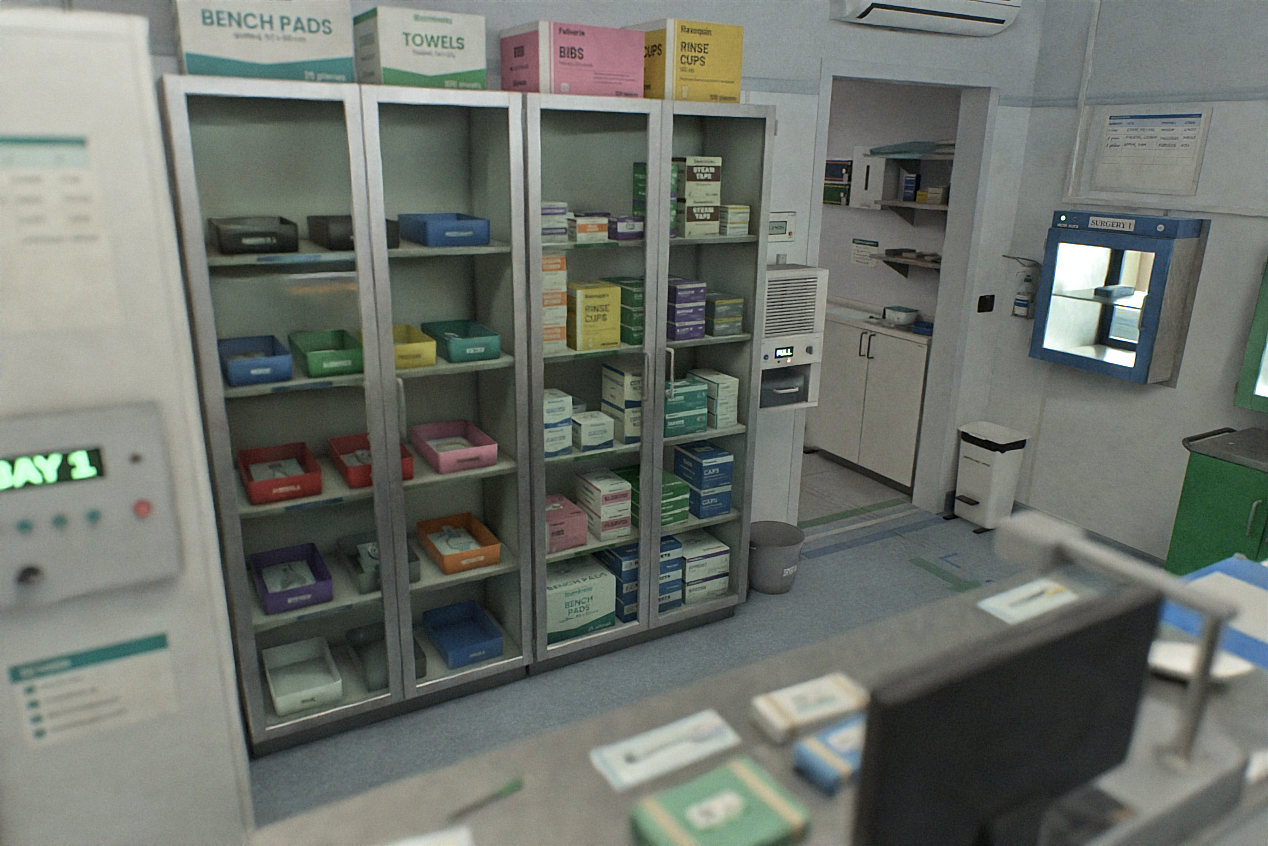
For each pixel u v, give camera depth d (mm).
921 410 4576
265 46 2168
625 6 2973
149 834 1674
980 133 4008
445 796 1262
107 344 1420
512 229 2541
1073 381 4097
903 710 821
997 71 3928
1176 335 3639
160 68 2363
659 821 1167
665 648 3286
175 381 1485
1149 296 3540
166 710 1626
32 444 1386
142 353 1448
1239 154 3366
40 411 1398
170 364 1474
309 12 2195
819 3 3359
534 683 3057
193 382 1500
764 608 3587
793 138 3468
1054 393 4192
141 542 1505
